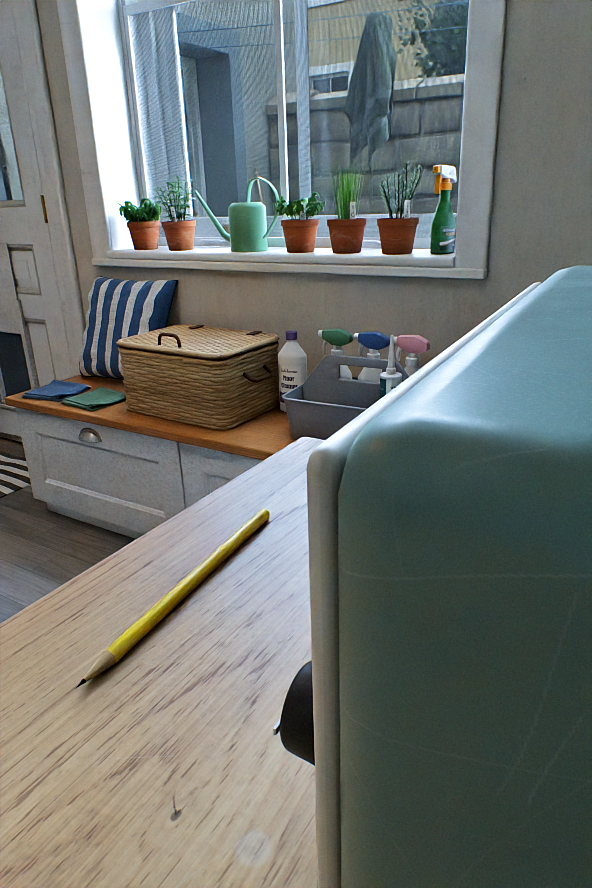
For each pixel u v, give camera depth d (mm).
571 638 87
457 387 112
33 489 2277
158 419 1873
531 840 102
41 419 2113
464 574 92
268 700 246
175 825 198
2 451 2931
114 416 1913
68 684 258
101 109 2154
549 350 136
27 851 191
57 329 2601
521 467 88
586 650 87
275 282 1978
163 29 2215
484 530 89
